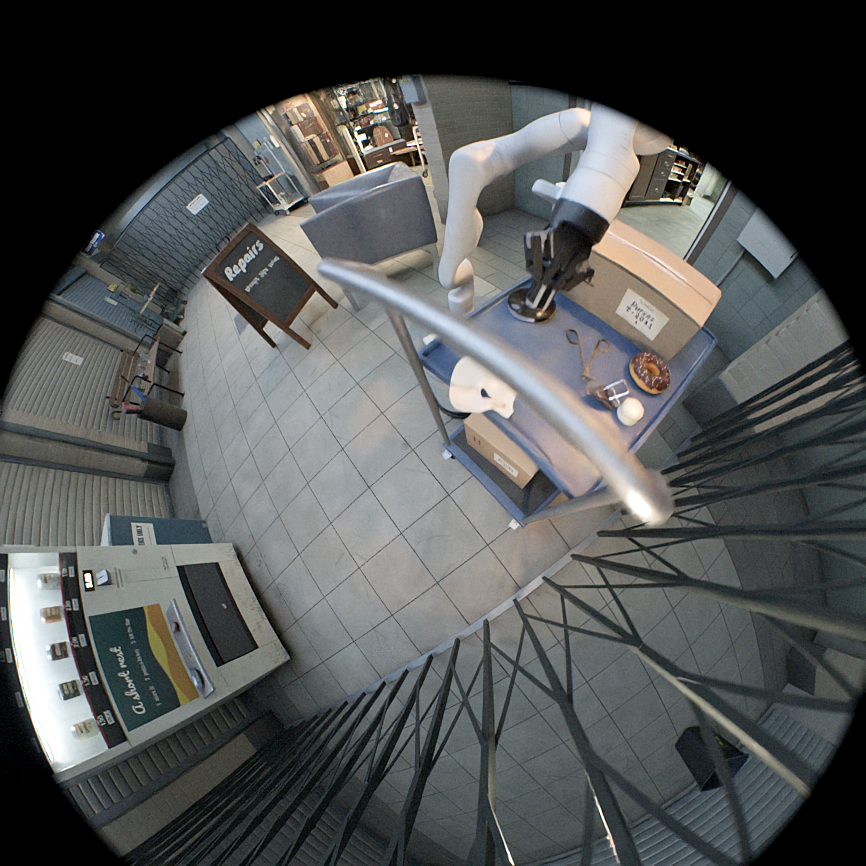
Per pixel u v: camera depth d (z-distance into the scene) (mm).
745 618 764
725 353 775
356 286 159
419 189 532
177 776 547
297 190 1398
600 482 392
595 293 347
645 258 229
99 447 854
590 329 404
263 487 1356
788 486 195
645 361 345
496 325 447
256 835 620
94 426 908
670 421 910
